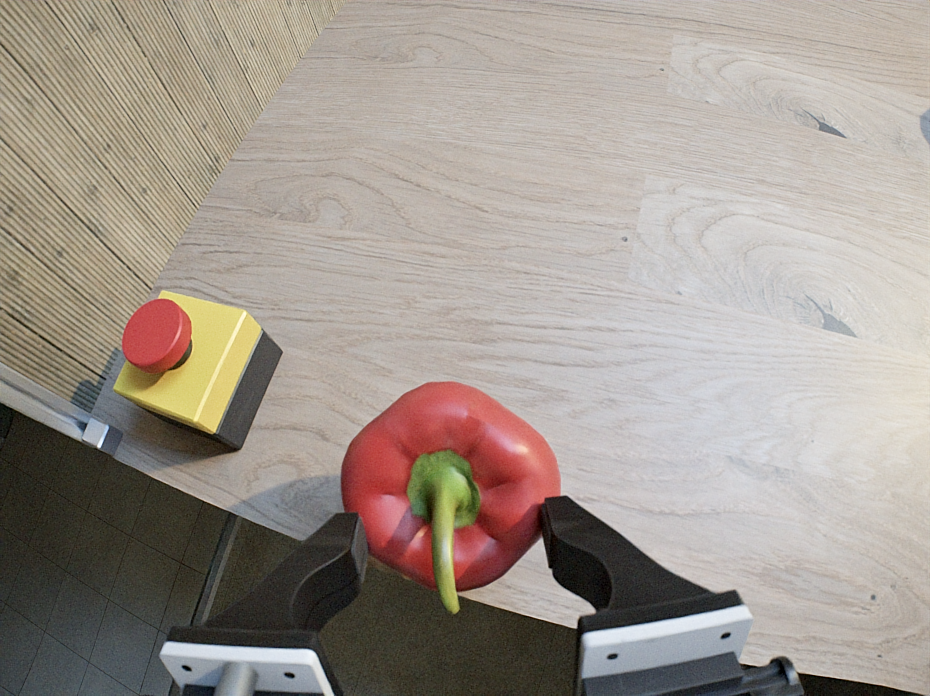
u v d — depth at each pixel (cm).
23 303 27.0
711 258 33.8
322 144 41.9
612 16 45.7
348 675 89.5
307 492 30.3
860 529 25.7
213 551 101.5
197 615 95.8
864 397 28.7
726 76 41.0
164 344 26.2
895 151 36.3
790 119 38.4
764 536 26.5
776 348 30.7
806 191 35.3
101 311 33.5
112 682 90.8
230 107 40.9
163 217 37.3
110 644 94.3
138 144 32.9
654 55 42.7
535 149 39.1
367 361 33.3
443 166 39.3
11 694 90.7
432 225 37.1
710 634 11.9
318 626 16.5
